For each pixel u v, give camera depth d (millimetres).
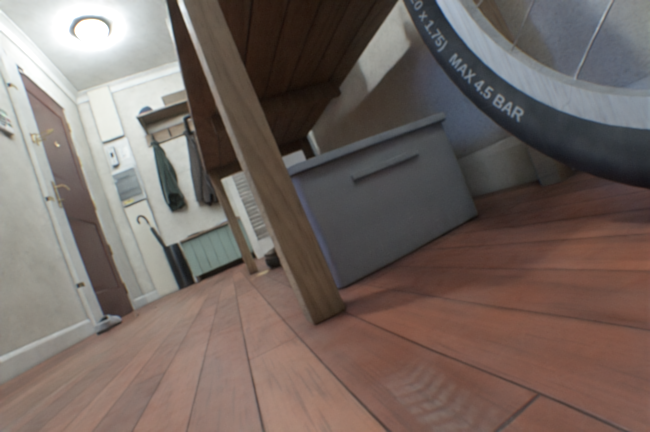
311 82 956
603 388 105
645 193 265
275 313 473
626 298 145
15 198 1603
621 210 254
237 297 827
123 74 3362
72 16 2371
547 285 197
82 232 2350
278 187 349
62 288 1739
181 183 3531
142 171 3429
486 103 281
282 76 839
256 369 279
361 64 1009
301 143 1535
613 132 200
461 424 121
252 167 345
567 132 225
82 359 821
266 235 2390
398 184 492
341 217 461
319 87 993
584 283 177
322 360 245
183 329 661
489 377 141
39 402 487
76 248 2068
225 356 355
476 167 732
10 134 1765
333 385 199
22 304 1347
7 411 527
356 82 1077
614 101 198
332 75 969
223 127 897
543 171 498
